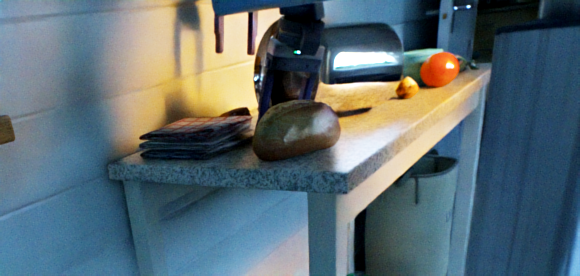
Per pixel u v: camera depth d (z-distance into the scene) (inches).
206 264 51.25
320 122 28.67
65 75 34.09
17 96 31.56
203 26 44.53
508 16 191.57
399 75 37.86
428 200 71.25
